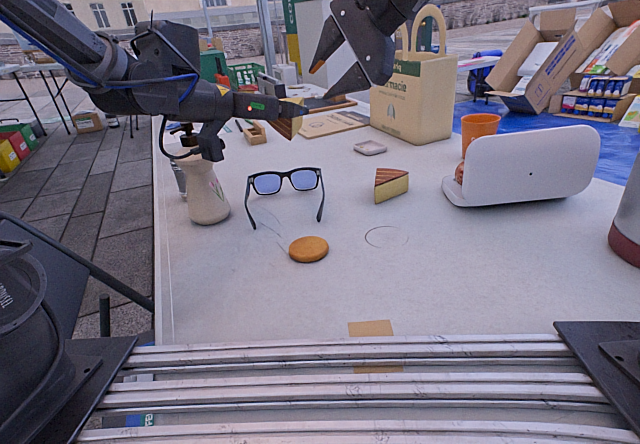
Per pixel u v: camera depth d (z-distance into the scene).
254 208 0.725
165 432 0.322
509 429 0.298
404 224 0.618
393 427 0.306
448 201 0.673
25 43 4.334
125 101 0.408
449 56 0.872
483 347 0.365
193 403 0.357
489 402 0.331
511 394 0.325
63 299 0.680
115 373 0.377
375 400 0.340
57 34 0.343
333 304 0.465
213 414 0.354
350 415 0.340
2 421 0.321
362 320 0.437
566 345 0.360
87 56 0.368
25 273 0.308
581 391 0.321
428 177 0.772
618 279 0.462
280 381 0.353
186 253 0.605
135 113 0.425
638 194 0.461
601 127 3.086
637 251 0.471
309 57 2.197
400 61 0.923
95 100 0.421
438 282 0.484
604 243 0.525
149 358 0.394
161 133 0.470
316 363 0.383
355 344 0.385
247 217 0.694
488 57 4.018
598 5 3.764
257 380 0.356
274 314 0.460
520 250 0.528
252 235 0.634
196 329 0.453
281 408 0.350
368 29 0.516
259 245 0.604
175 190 0.841
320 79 2.122
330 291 0.487
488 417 0.328
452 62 0.880
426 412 0.336
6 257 0.293
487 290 0.463
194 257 0.592
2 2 0.319
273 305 0.475
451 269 0.504
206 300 0.497
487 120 0.822
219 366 0.392
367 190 0.747
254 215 0.699
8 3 0.318
